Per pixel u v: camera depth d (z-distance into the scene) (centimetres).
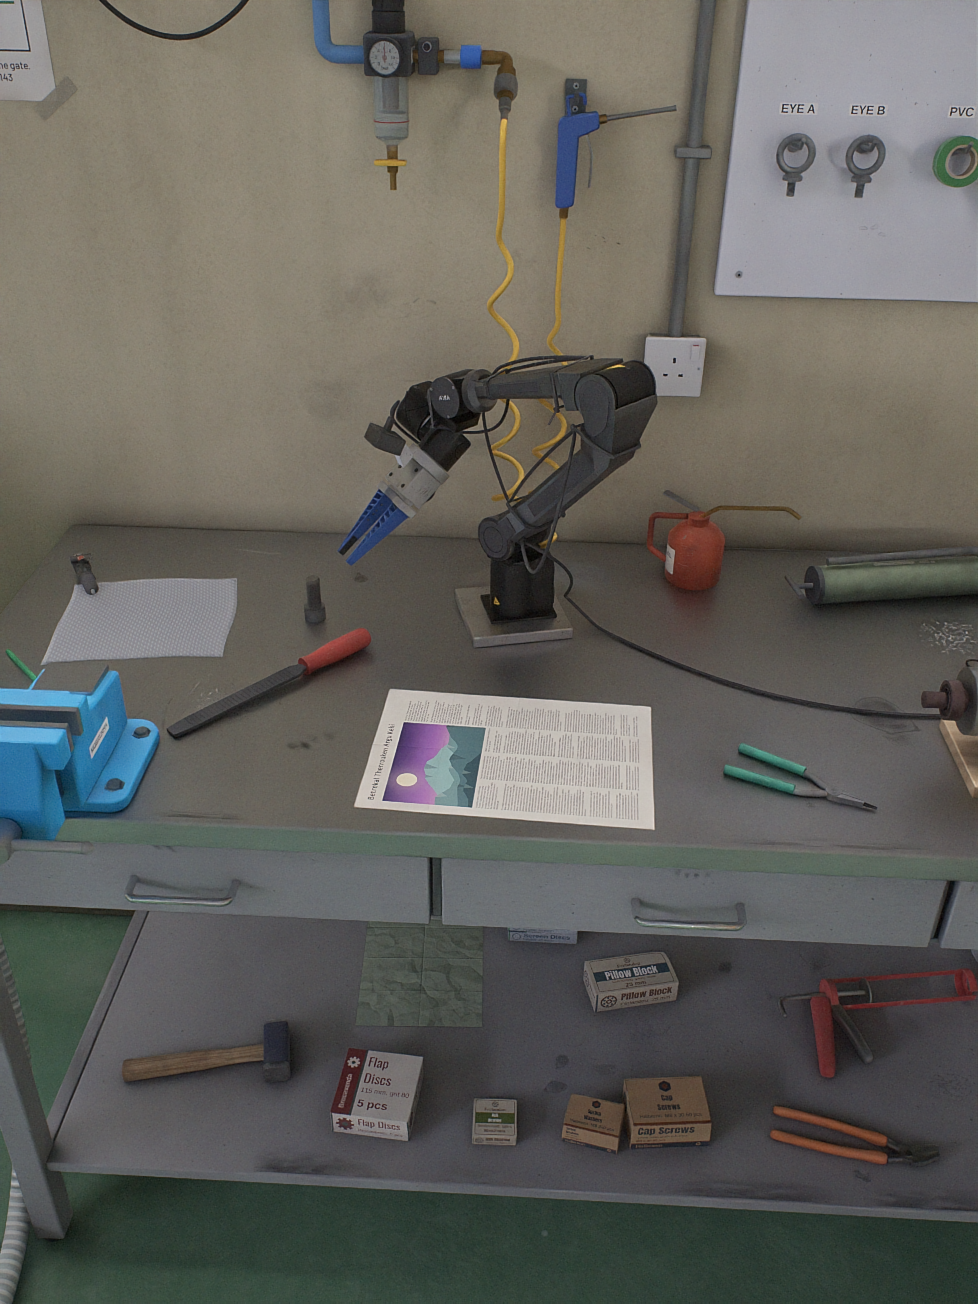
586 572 179.5
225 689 151.3
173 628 163.9
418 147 159.4
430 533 190.3
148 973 202.8
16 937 235.0
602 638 163.2
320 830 128.6
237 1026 193.4
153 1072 183.2
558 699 150.3
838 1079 186.1
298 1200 187.8
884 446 178.5
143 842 130.8
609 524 187.8
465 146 159.1
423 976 202.9
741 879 132.6
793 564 182.6
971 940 135.7
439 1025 194.0
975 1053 190.7
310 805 131.8
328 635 162.9
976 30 147.0
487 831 128.5
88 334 175.7
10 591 200.3
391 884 135.8
